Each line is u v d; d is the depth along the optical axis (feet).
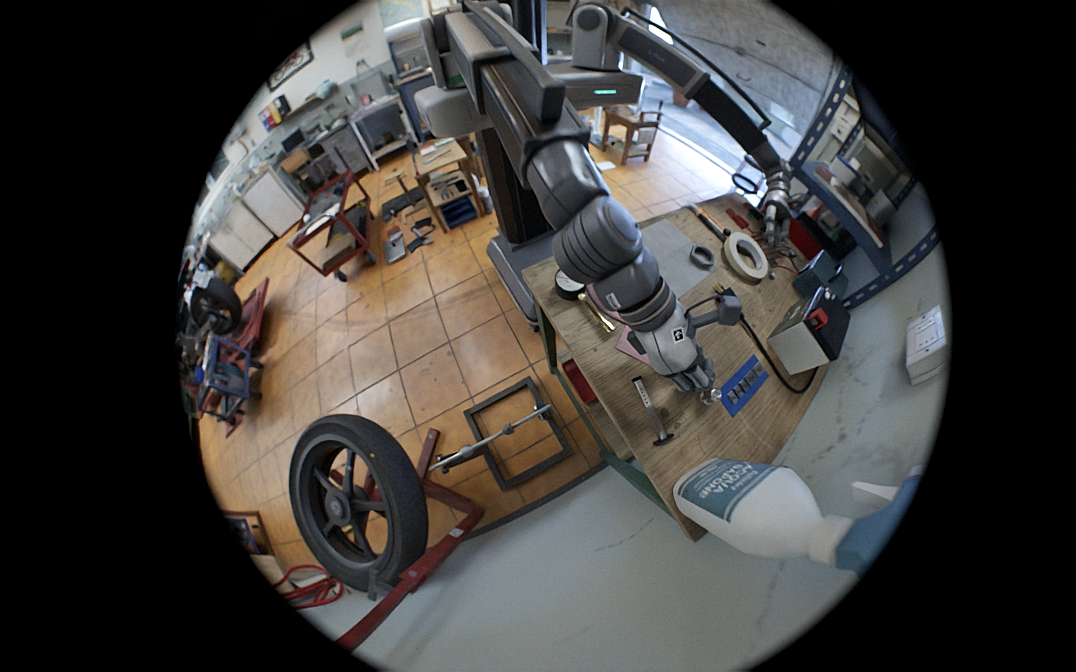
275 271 4.537
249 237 3.976
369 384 3.298
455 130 1.093
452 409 3.218
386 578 1.013
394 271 4.295
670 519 0.995
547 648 0.417
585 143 0.596
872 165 1.895
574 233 0.577
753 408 0.952
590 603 0.639
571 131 0.541
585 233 0.556
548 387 3.400
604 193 0.576
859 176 1.181
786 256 1.422
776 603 0.212
